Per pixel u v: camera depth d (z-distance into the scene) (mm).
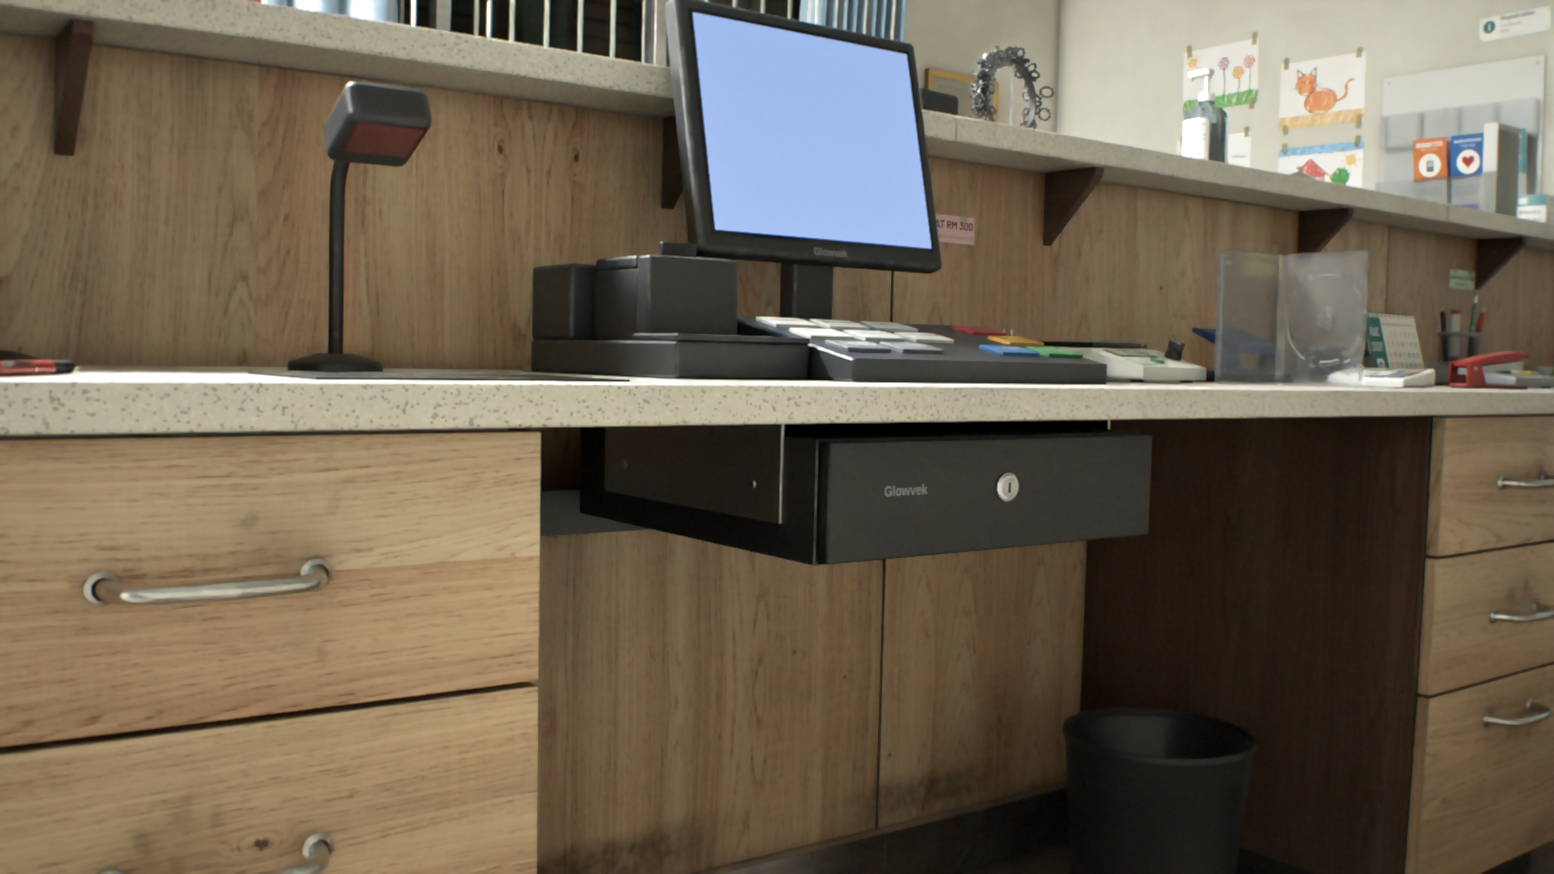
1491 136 2850
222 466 826
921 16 4635
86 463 780
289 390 827
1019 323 2049
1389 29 3986
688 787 1745
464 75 1422
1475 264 2865
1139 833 1685
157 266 1331
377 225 1461
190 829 826
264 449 840
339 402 846
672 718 1725
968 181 1970
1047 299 2082
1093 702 2161
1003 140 1840
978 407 1174
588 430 1416
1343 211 2390
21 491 760
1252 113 4378
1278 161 4304
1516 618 1776
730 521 1207
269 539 845
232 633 835
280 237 1401
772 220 1490
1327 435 1822
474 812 939
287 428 828
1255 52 4362
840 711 1888
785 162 1514
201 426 798
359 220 1449
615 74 1486
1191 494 2004
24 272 1261
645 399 977
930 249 1625
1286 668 1878
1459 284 2826
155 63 1317
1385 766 1758
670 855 1735
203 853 831
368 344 1464
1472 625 1767
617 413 964
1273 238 2421
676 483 1273
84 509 780
